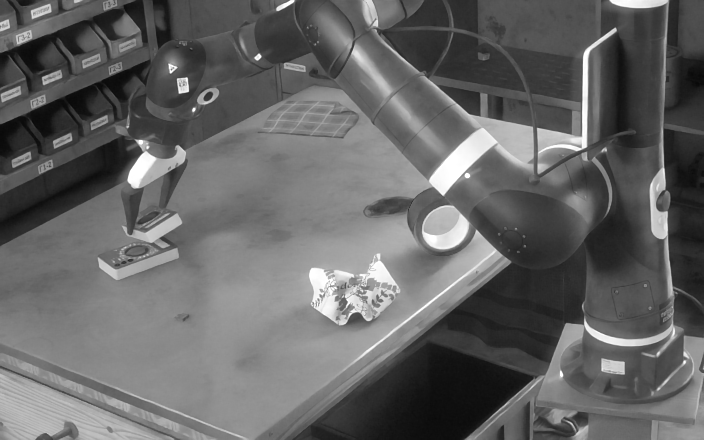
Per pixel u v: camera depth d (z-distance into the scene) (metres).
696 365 2.107
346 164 2.715
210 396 1.968
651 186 1.934
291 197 2.586
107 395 2.026
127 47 4.530
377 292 2.135
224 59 2.240
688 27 4.224
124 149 5.049
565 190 1.851
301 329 2.131
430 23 4.432
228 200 2.589
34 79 4.220
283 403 1.942
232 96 4.722
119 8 4.860
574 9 4.441
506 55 1.857
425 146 1.843
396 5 1.949
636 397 2.018
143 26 4.847
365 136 2.845
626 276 1.983
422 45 4.420
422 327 2.188
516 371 2.806
